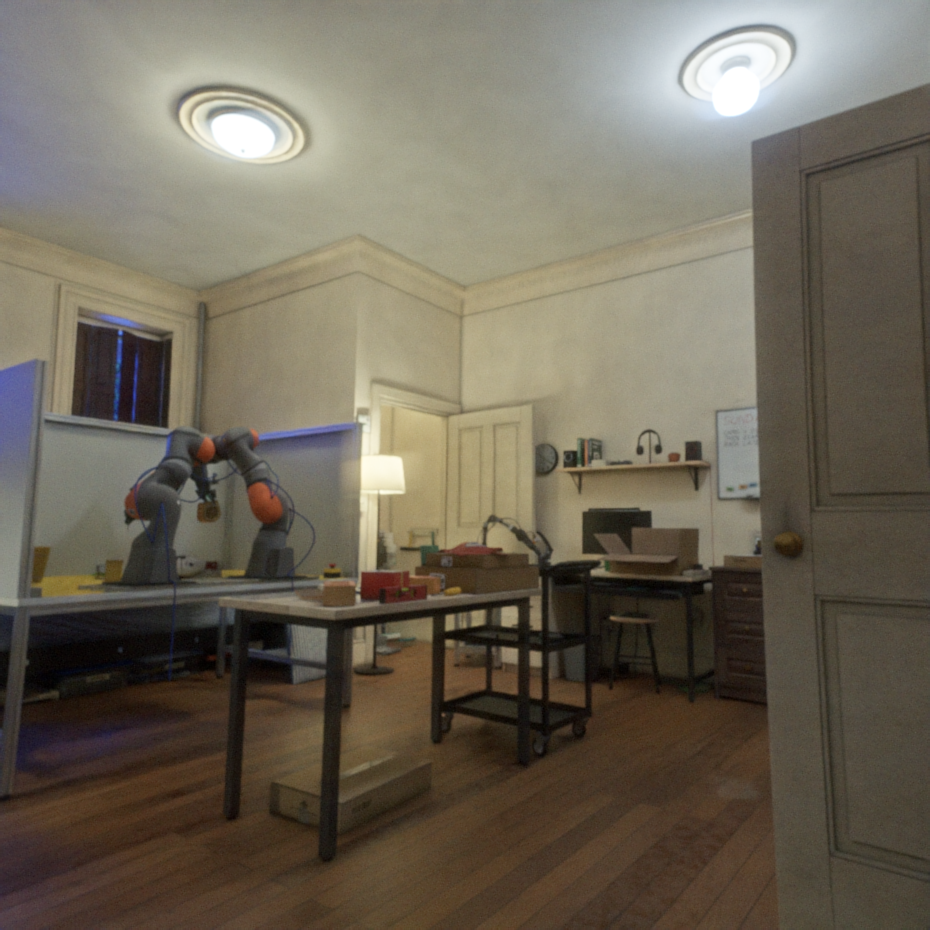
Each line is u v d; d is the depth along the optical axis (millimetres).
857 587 1612
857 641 1608
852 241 1690
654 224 4865
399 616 2352
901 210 1638
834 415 1676
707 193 4434
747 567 4133
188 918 1760
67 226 5060
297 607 2164
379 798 2387
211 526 4639
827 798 1614
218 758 2970
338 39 3115
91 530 4029
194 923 1738
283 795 2380
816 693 1641
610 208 4635
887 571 1581
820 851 1612
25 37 3172
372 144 3919
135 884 1927
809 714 1646
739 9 2930
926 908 1495
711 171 4173
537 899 1855
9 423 2756
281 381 5733
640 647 4970
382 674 4730
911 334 1602
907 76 3354
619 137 3827
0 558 2686
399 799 2477
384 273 5459
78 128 3846
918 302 1600
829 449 1676
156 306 6164
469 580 2670
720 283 4865
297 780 2429
